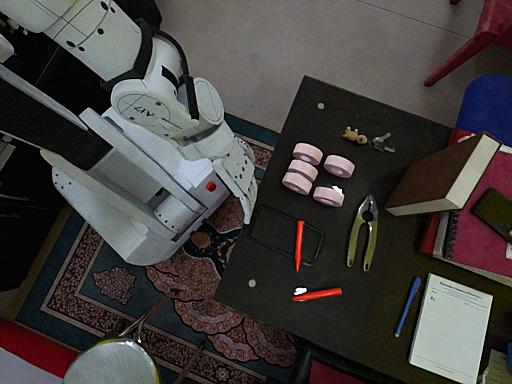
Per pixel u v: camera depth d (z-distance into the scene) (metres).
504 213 0.585
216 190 1.147
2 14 1.054
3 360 1.082
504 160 0.618
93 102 1.309
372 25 1.631
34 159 1.118
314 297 0.613
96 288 1.346
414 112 1.528
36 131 0.636
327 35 1.618
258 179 1.450
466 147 0.489
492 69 1.578
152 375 0.834
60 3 0.241
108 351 0.846
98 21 0.270
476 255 0.579
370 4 1.657
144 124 0.375
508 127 1.006
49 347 1.255
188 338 1.305
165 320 1.320
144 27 0.330
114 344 0.850
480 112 1.028
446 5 1.657
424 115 1.525
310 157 0.630
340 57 1.591
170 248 1.143
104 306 1.331
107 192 0.872
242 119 1.512
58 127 0.674
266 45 1.605
